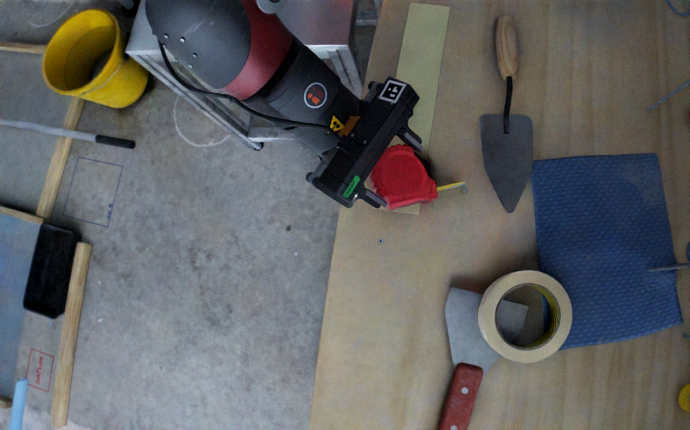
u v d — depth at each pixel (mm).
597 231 578
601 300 558
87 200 1329
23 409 1104
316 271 1314
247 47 356
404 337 537
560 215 587
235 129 1193
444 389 520
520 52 652
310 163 1406
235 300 1274
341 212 578
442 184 594
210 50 341
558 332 515
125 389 1164
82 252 1239
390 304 548
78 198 1328
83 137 1323
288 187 1382
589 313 553
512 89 593
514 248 574
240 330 1249
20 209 1297
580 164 608
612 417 515
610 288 562
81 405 1134
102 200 1332
